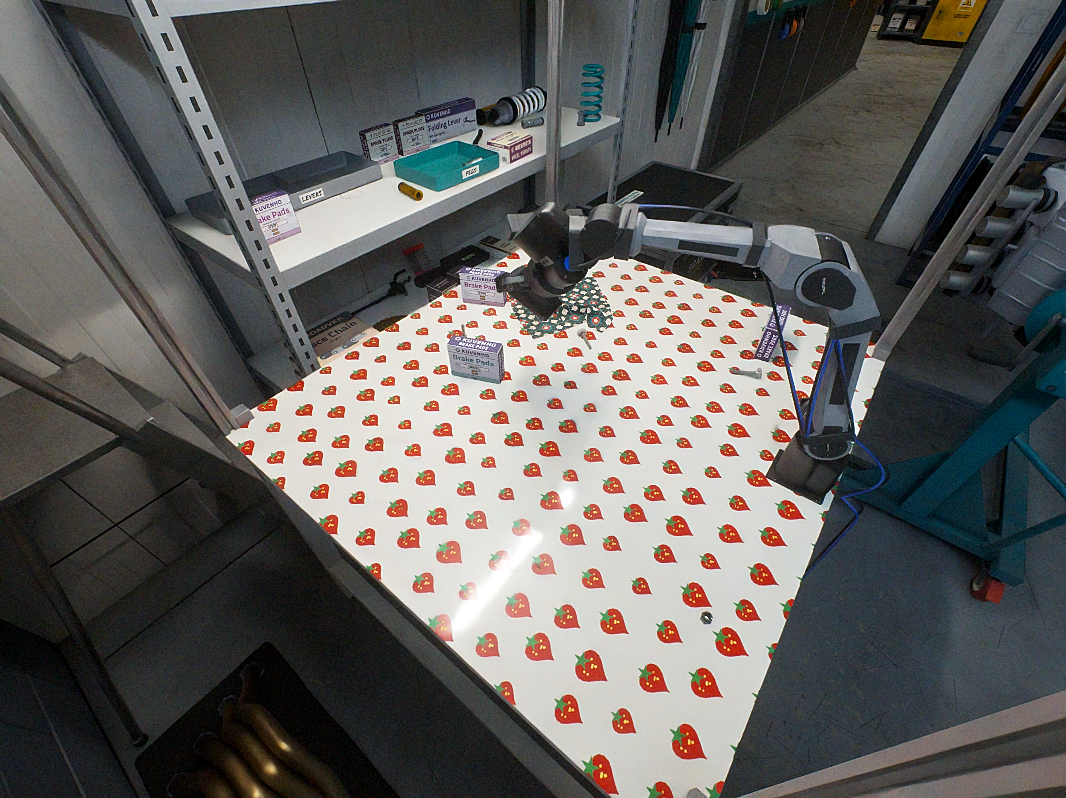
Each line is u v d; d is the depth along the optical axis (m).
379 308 1.604
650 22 2.330
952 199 2.368
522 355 1.061
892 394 1.882
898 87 6.143
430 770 1.146
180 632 1.370
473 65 1.614
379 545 0.734
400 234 1.124
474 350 0.943
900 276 2.689
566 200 2.424
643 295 1.237
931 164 2.725
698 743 0.556
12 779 0.840
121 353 1.162
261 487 1.150
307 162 1.260
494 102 1.760
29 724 0.988
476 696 1.065
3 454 0.847
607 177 2.657
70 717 1.130
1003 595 1.450
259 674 1.239
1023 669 1.305
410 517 0.769
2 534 1.131
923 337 2.369
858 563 1.523
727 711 0.579
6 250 0.932
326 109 1.294
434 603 0.671
